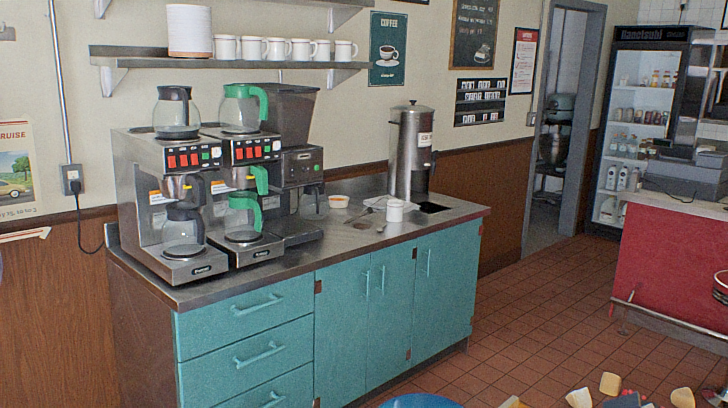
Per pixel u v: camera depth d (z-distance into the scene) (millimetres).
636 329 3483
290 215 2596
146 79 2109
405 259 2492
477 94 3654
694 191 3147
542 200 5777
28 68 1828
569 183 5174
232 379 1937
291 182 2094
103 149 2053
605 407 2651
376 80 2971
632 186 3267
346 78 2652
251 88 1871
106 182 2087
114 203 2125
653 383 2905
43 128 1898
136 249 1954
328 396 2323
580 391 2672
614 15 4880
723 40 4770
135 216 1907
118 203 2013
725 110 4907
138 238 1921
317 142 2780
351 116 2906
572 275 4317
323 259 2072
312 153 2136
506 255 4413
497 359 3087
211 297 1756
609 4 4763
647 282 3425
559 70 5898
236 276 1884
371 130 3035
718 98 5135
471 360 3068
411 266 2536
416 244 2526
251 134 1899
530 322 3530
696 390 2855
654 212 3326
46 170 1933
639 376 2965
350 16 2562
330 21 2666
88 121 1995
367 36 2862
